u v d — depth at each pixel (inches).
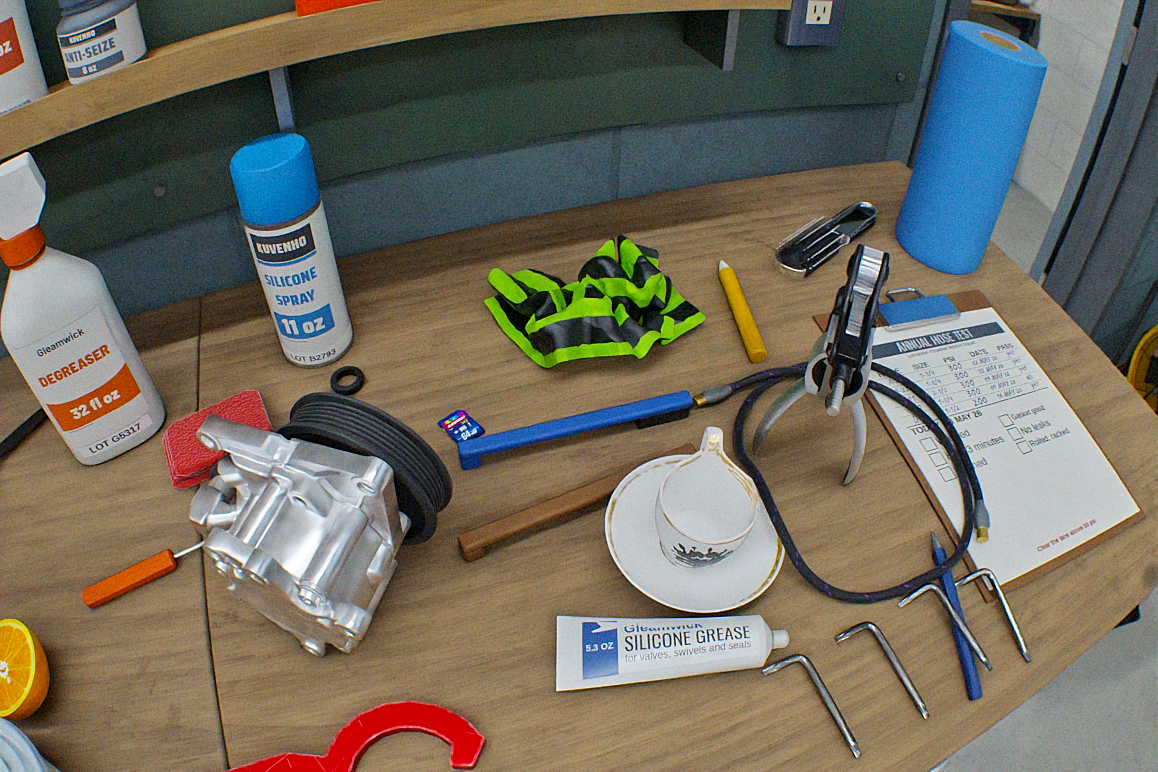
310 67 21.98
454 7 18.62
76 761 13.97
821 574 18.73
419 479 16.87
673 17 25.19
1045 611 17.24
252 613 17.74
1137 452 21.22
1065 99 89.66
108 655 16.34
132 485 20.48
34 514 19.38
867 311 17.70
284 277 21.24
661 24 25.27
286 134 20.06
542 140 28.33
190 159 22.48
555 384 23.69
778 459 21.54
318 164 24.69
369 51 22.39
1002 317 26.23
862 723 15.60
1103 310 60.77
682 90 27.73
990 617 17.34
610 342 22.95
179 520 19.68
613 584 18.70
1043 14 87.03
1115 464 20.89
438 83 24.18
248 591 15.37
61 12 15.27
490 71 24.54
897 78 30.46
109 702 15.37
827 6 25.65
